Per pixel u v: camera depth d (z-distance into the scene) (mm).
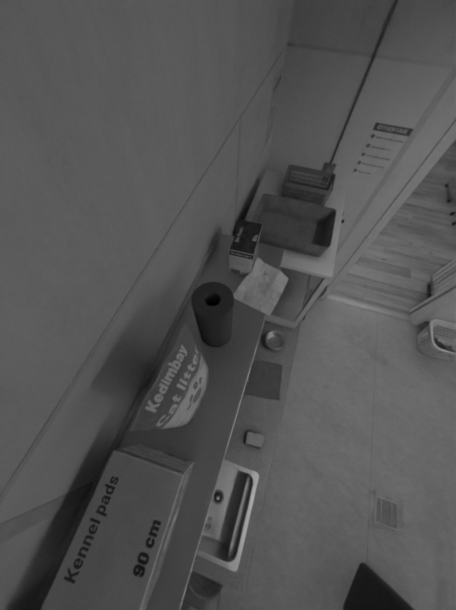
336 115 1291
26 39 194
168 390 403
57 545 474
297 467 2016
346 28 1025
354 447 2093
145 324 558
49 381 327
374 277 2975
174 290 670
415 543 1801
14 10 182
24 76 200
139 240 434
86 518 403
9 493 317
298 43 1107
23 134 212
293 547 1778
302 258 1088
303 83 1222
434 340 2528
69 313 325
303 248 1061
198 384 527
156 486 425
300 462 2033
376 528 1838
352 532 1824
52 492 407
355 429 2161
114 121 302
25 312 264
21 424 304
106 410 502
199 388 537
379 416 2216
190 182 565
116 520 402
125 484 426
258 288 831
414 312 2665
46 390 327
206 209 724
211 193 725
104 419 505
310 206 1153
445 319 2441
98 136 286
